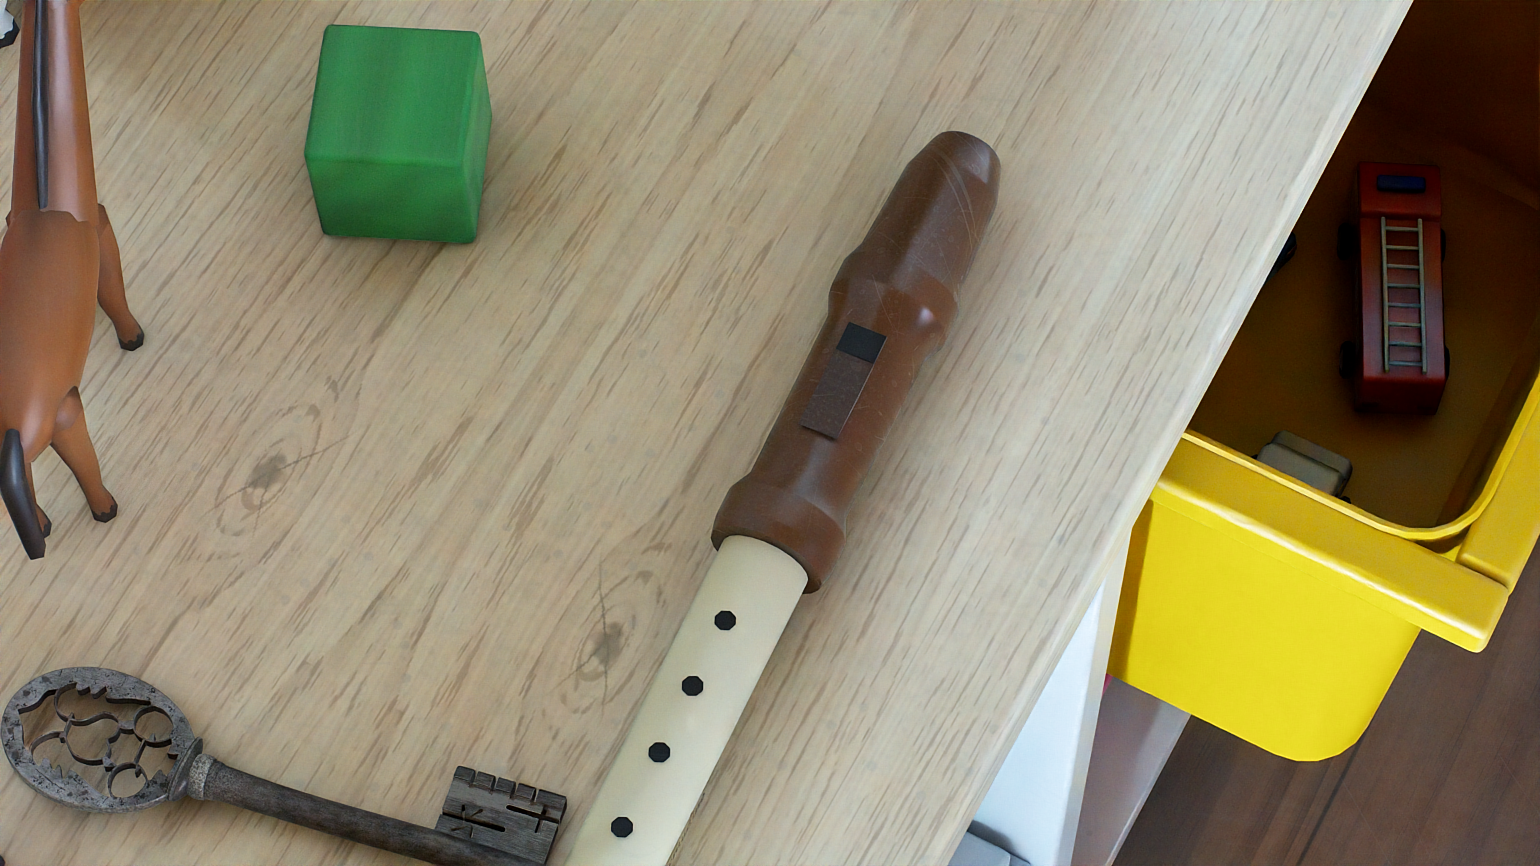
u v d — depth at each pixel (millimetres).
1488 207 1172
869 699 845
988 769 839
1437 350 1117
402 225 896
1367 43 927
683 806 812
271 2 939
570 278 899
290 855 829
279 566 863
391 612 857
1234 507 907
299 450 878
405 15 936
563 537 866
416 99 876
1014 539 864
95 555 865
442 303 896
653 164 914
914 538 864
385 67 880
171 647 854
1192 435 915
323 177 877
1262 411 1138
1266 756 1414
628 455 876
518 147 917
